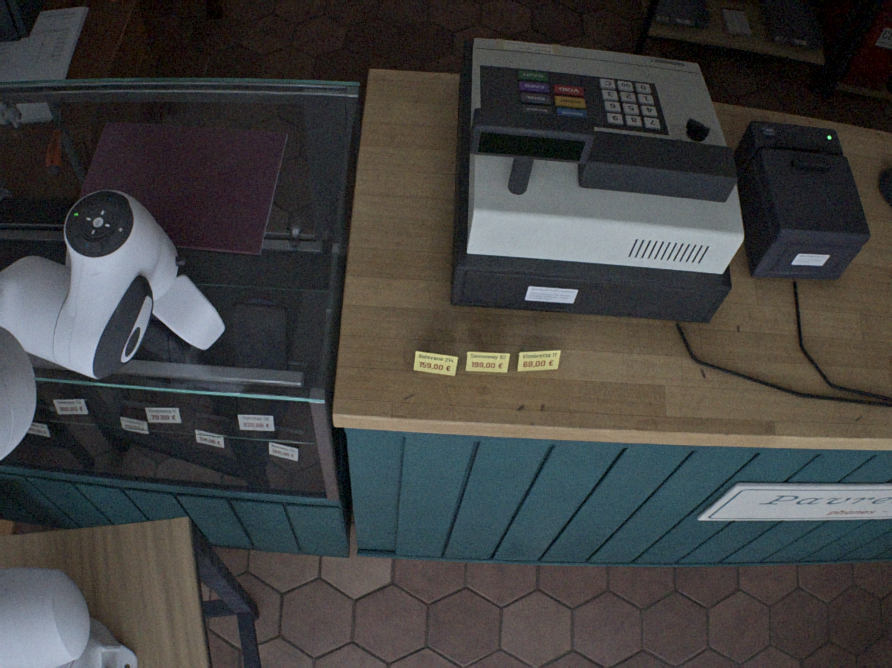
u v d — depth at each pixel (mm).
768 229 1154
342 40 2599
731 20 2552
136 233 822
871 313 1219
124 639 1130
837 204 1141
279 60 2551
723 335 1184
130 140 1244
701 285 1098
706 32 2534
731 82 2654
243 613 1763
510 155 958
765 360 1173
